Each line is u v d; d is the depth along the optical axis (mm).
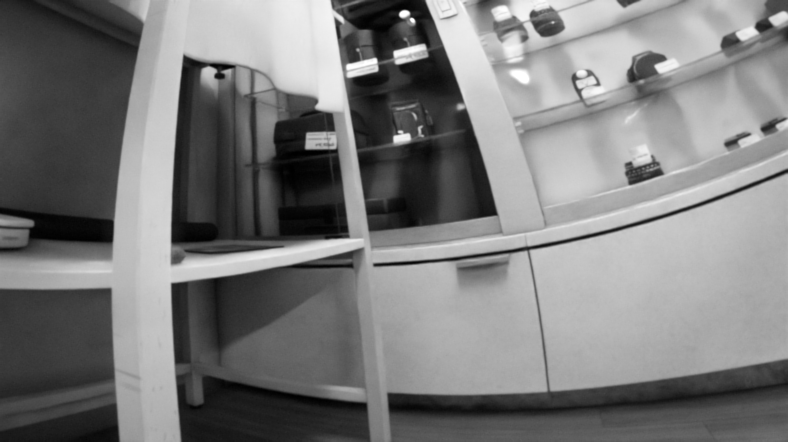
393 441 252
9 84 612
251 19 511
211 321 619
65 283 186
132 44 890
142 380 106
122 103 812
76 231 435
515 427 229
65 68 734
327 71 688
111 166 700
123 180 203
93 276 205
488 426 248
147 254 167
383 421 273
